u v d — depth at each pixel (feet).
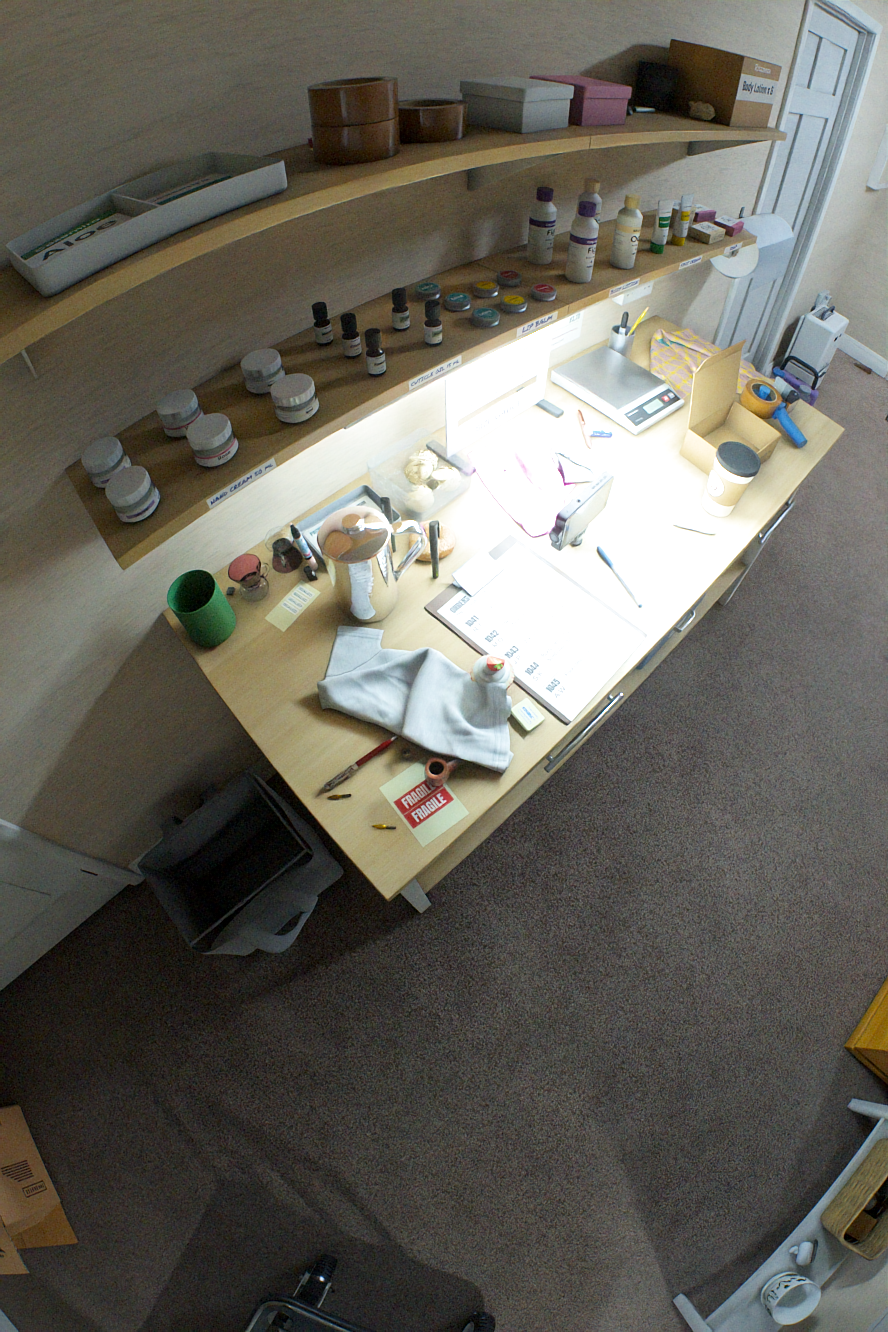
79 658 3.021
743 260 4.394
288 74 1.644
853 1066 4.108
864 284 9.110
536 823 5.558
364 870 2.618
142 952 4.730
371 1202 3.630
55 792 3.487
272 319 2.575
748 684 6.338
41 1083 3.848
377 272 2.804
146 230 1.306
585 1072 4.325
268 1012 4.549
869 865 5.208
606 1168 3.814
